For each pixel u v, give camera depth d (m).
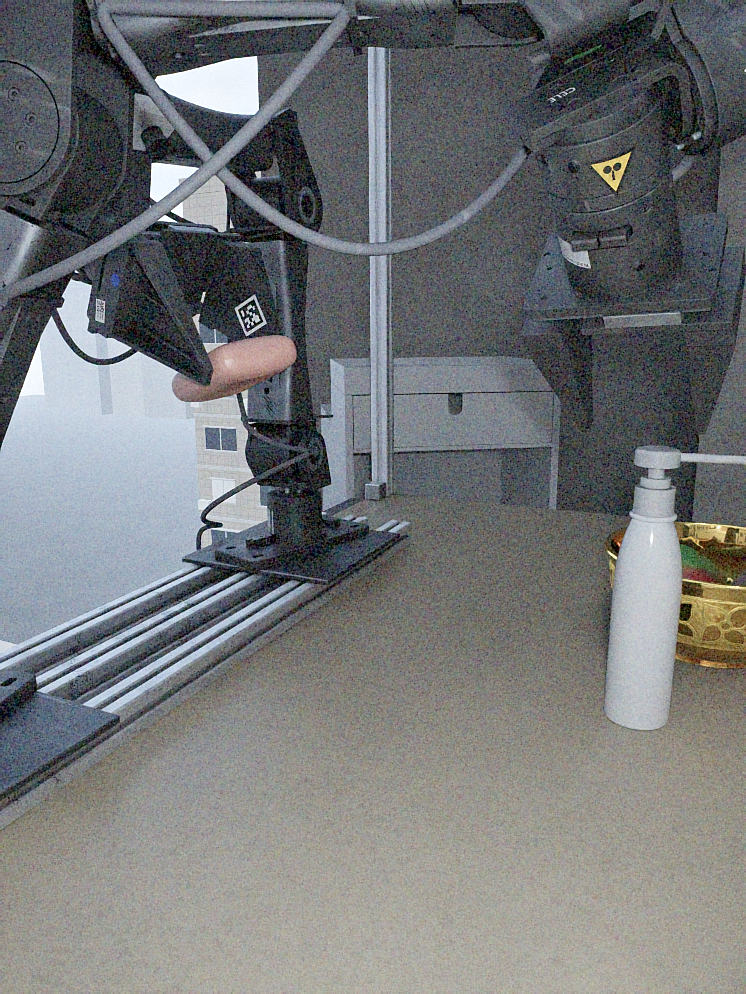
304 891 0.384
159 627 0.653
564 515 1.138
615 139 0.322
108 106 0.388
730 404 1.519
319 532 0.861
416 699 0.585
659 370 2.118
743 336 1.482
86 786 0.474
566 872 0.396
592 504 2.281
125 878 0.393
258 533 0.924
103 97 0.387
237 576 0.785
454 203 2.262
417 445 1.427
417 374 1.396
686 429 2.120
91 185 0.368
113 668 0.595
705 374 0.408
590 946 0.346
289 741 0.527
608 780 0.477
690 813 0.442
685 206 1.999
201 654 0.599
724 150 1.425
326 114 2.372
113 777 0.484
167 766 0.497
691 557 0.676
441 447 1.435
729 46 0.312
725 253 0.406
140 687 0.544
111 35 0.310
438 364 1.642
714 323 0.371
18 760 0.440
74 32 0.319
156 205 0.306
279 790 0.471
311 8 0.310
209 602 0.712
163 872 0.398
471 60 2.150
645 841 0.418
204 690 0.602
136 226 0.309
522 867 0.400
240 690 0.602
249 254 0.536
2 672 0.532
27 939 0.351
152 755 0.509
